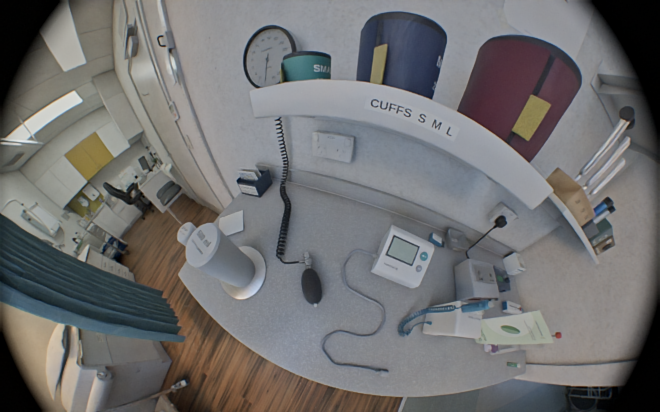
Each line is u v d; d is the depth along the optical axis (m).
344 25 0.101
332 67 0.188
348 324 0.239
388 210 0.442
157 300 0.478
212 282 0.269
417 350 0.179
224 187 0.791
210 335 0.672
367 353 0.193
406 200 0.395
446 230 0.385
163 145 0.742
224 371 0.493
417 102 0.078
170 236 1.251
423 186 0.337
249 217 0.412
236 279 0.235
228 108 0.333
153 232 1.244
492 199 0.225
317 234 0.383
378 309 0.258
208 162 0.667
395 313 0.247
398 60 0.065
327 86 0.096
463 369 0.108
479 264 0.229
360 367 0.169
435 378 0.119
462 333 0.114
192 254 0.155
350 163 0.390
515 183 0.062
